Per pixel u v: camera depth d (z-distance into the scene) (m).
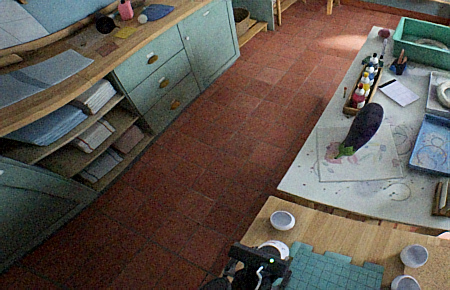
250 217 1.447
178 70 1.893
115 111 1.605
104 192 1.423
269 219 0.789
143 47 1.524
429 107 1.298
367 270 0.644
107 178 1.410
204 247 1.240
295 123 2.149
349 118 1.232
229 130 2.035
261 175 1.733
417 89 1.406
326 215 0.820
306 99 2.372
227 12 2.284
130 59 1.441
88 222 1.300
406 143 1.124
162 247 1.222
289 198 1.600
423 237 0.742
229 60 2.505
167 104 1.845
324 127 1.181
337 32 3.267
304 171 0.993
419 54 1.536
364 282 0.619
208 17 2.072
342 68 2.739
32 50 1.283
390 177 0.981
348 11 3.703
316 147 1.093
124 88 1.431
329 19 3.504
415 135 1.160
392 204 0.879
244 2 3.088
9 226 1.071
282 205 0.843
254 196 1.585
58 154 1.284
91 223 1.297
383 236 0.751
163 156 1.743
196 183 1.604
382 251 0.703
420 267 0.658
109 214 1.332
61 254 1.210
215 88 2.403
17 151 1.085
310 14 3.584
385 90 1.377
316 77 2.613
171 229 1.299
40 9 1.335
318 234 0.754
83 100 1.234
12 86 1.091
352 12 3.686
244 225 1.392
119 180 1.509
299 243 0.711
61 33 1.450
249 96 2.356
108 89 1.393
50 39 1.400
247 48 2.924
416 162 1.037
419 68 1.548
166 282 1.118
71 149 1.314
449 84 1.391
